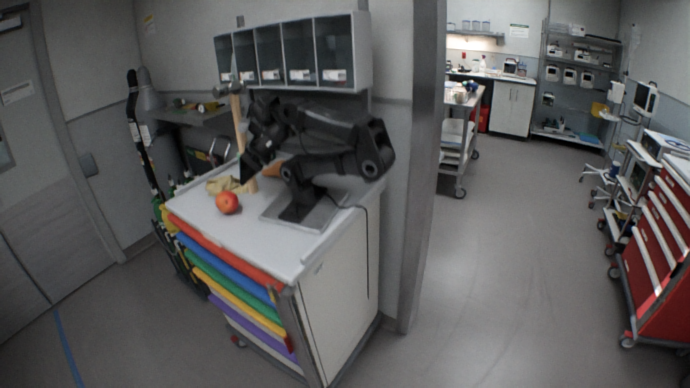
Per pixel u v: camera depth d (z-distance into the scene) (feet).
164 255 6.416
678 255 2.504
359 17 2.093
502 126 12.343
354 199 2.846
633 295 3.510
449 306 4.966
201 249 2.803
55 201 4.408
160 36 4.718
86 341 3.771
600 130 11.224
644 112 5.108
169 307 4.959
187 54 4.425
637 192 4.840
